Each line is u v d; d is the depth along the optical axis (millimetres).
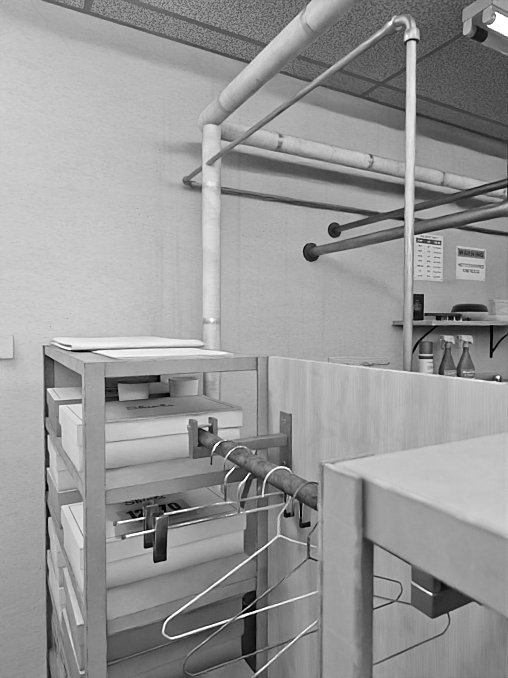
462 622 611
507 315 2552
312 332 2112
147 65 1721
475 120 2450
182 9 1591
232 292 1913
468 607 603
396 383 705
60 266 1597
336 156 1890
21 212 1535
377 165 1996
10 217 1520
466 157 2580
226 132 1654
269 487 1035
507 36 1653
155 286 1758
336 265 2167
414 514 193
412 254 806
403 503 198
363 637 255
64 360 1129
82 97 1616
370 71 1979
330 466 233
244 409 1955
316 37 1080
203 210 1570
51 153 1573
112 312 1684
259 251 1969
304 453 917
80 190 1621
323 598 239
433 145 2453
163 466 1030
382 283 2307
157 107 1743
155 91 1737
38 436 1578
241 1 1550
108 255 1672
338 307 2179
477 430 588
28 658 1582
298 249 2063
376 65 1933
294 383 944
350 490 220
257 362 1030
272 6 1574
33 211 1552
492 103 2262
